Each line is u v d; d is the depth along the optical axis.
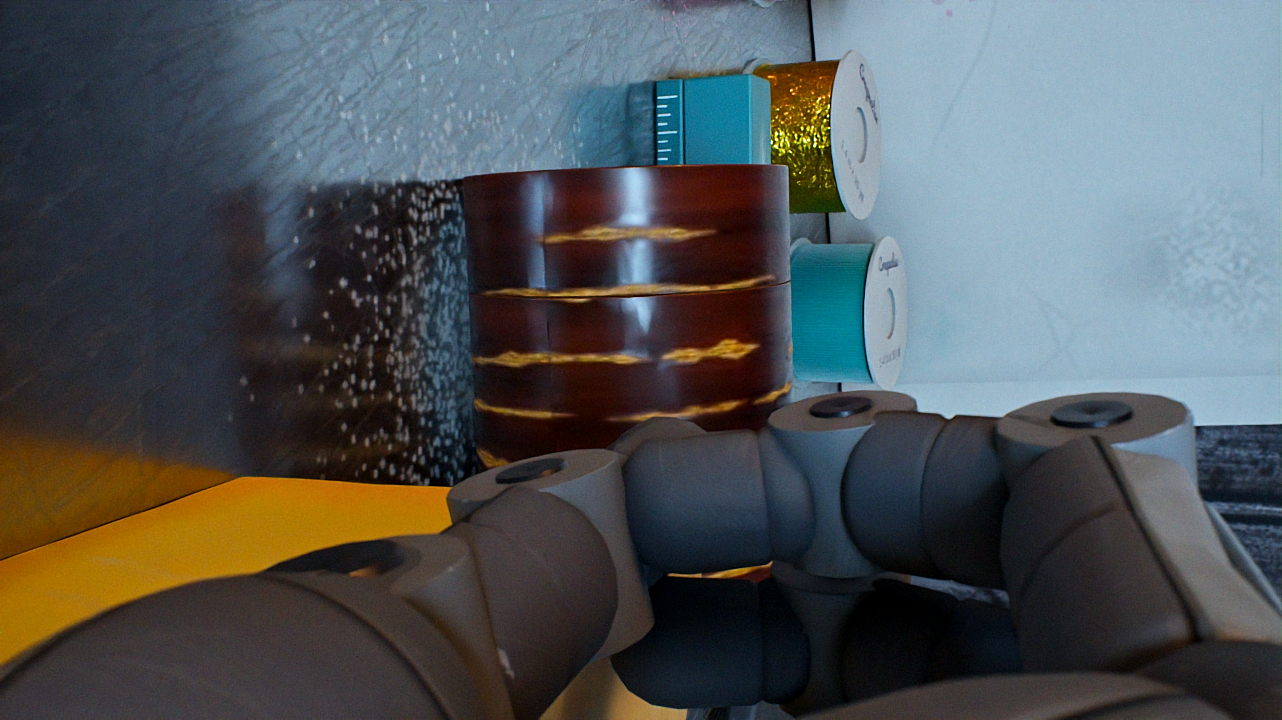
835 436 0.116
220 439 0.226
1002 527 0.097
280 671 0.055
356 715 0.056
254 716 0.051
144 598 0.061
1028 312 0.546
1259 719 0.052
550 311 0.258
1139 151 0.509
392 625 0.068
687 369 0.257
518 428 0.267
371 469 0.267
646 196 0.251
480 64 0.301
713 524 0.118
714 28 0.434
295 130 0.242
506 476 0.121
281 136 0.238
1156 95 0.500
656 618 0.128
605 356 0.255
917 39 0.521
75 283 0.195
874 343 0.489
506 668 0.092
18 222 0.184
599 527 0.117
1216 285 0.518
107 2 0.198
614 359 0.255
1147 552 0.071
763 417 0.270
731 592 0.130
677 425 0.141
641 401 0.256
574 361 0.257
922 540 0.110
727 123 0.381
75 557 0.182
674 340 0.256
